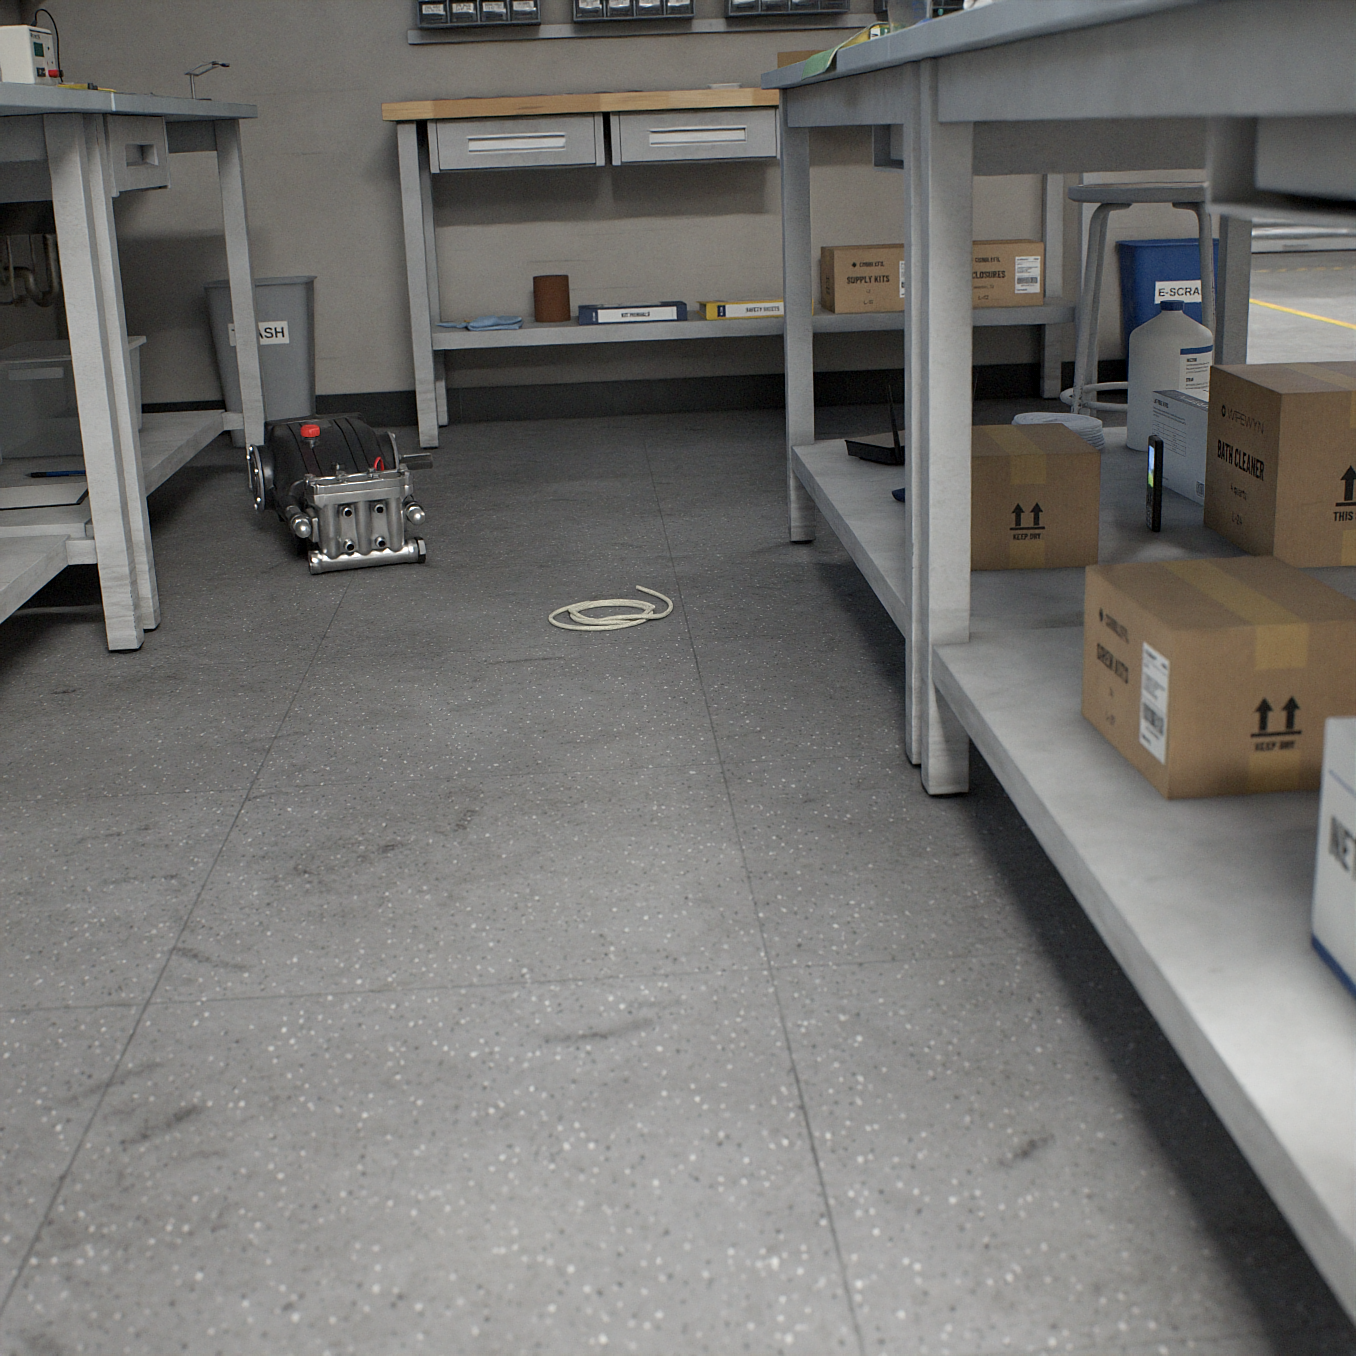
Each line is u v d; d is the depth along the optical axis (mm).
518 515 4013
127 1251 1381
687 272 5258
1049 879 1996
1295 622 1626
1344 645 1631
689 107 4647
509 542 3751
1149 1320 1256
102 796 2366
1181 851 1543
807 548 3595
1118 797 1671
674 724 2566
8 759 2526
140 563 3119
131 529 3102
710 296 5281
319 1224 1408
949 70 1931
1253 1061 1197
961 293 2065
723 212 5215
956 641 2183
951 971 1790
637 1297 1306
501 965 1841
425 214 5090
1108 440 3496
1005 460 2483
